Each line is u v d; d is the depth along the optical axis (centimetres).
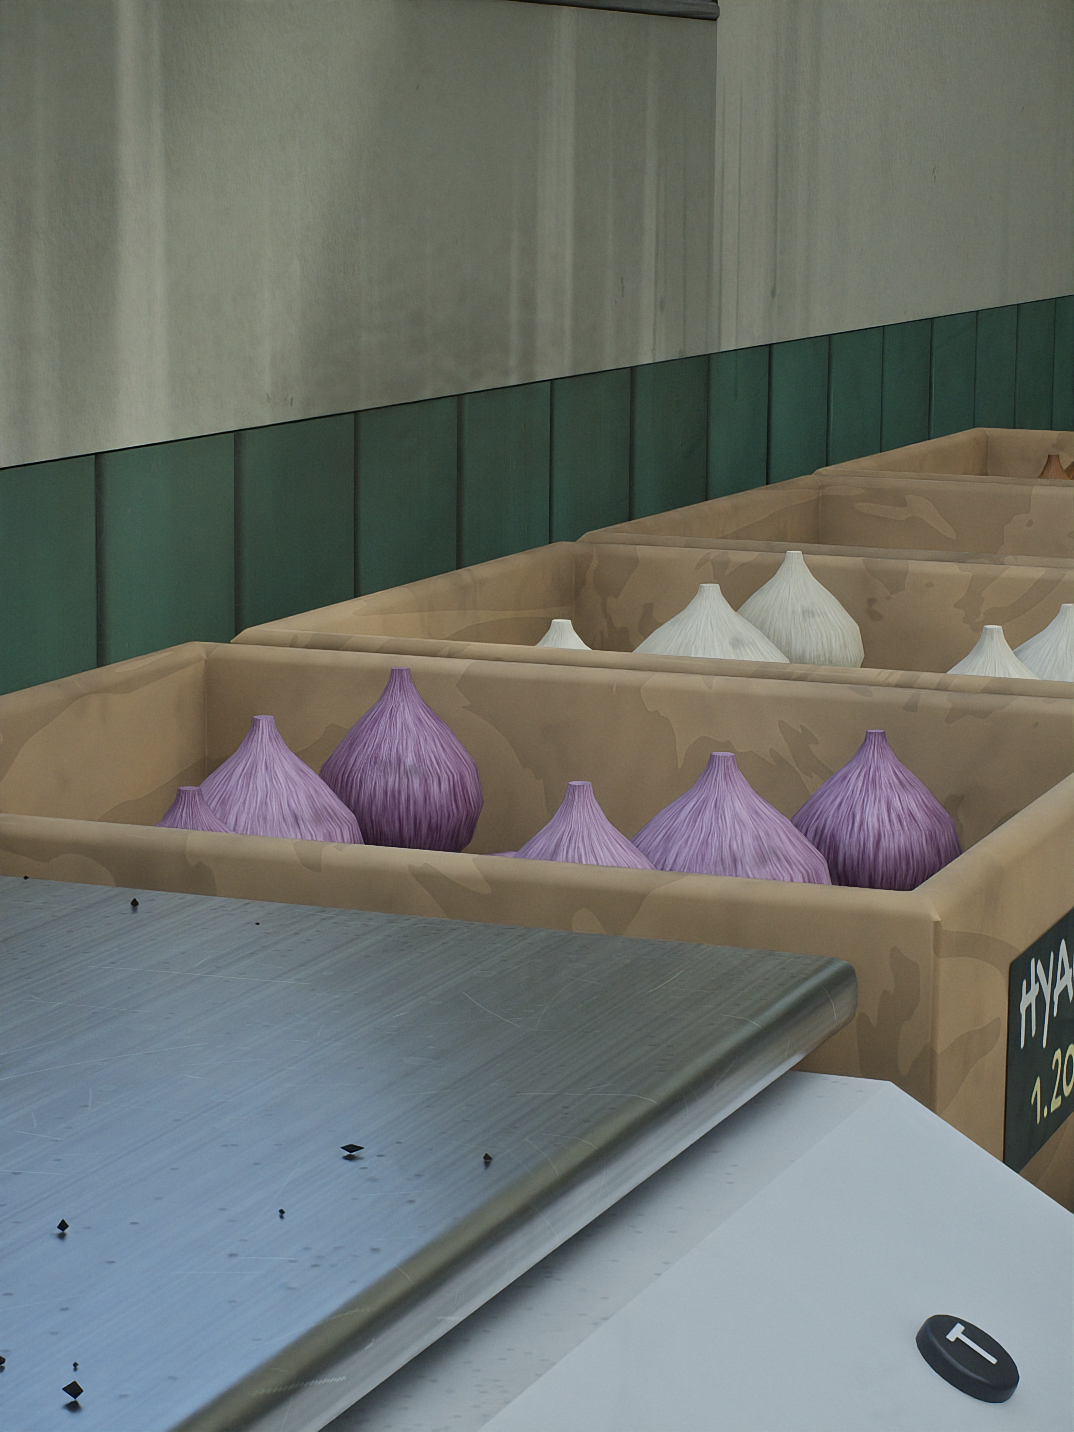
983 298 207.3
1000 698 96.2
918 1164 64.0
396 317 130.5
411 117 130.5
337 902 75.0
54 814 96.2
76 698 97.0
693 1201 59.0
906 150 190.5
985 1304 60.3
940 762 96.7
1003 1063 76.4
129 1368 44.9
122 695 99.5
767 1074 62.9
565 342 146.3
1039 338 220.5
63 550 108.9
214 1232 50.5
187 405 115.7
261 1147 54.8
